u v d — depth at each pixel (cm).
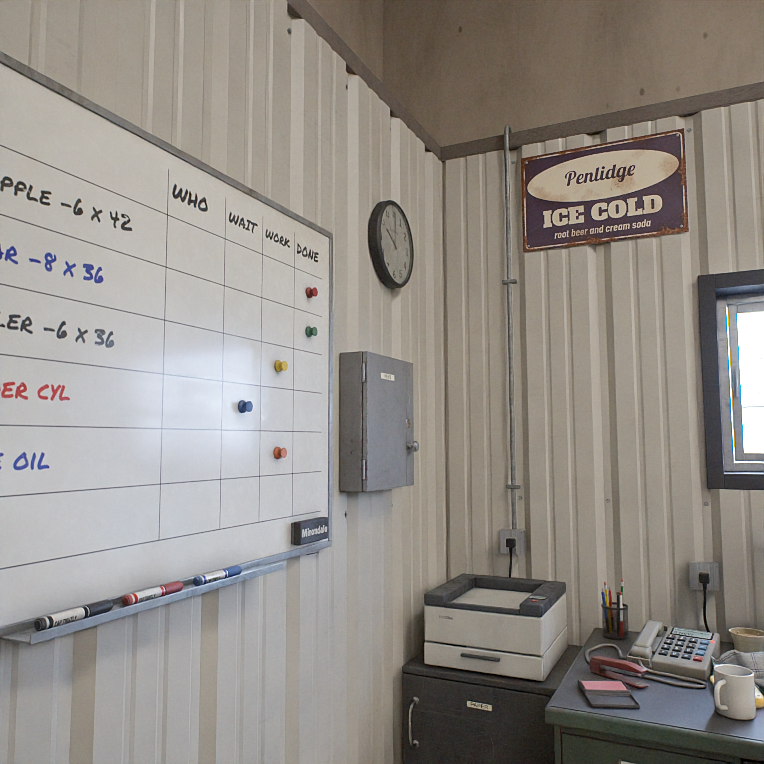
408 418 206.0
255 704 147.0
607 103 254.1
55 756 105.0
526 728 192.5
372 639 197.9
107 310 113.1
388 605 208.4
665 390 226.0
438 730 203.6
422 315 243.6
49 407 102.4
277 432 156.1
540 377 244.1
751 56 233.3
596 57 256.6
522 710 193.4
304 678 164.7
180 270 129.3
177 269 128.6
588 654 195.4
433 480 248.1
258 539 147.9
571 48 261.1
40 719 100.5
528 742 192.0
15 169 98.9
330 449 176.8
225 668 138.5
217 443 136.9
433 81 285.5
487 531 248.4
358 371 183.6
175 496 125.6
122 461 114.6
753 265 217.2
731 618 212.0
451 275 262.3
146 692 119.2
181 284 129.4
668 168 230.4
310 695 166.8
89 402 109.0
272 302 156.5
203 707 134.6
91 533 108.3
